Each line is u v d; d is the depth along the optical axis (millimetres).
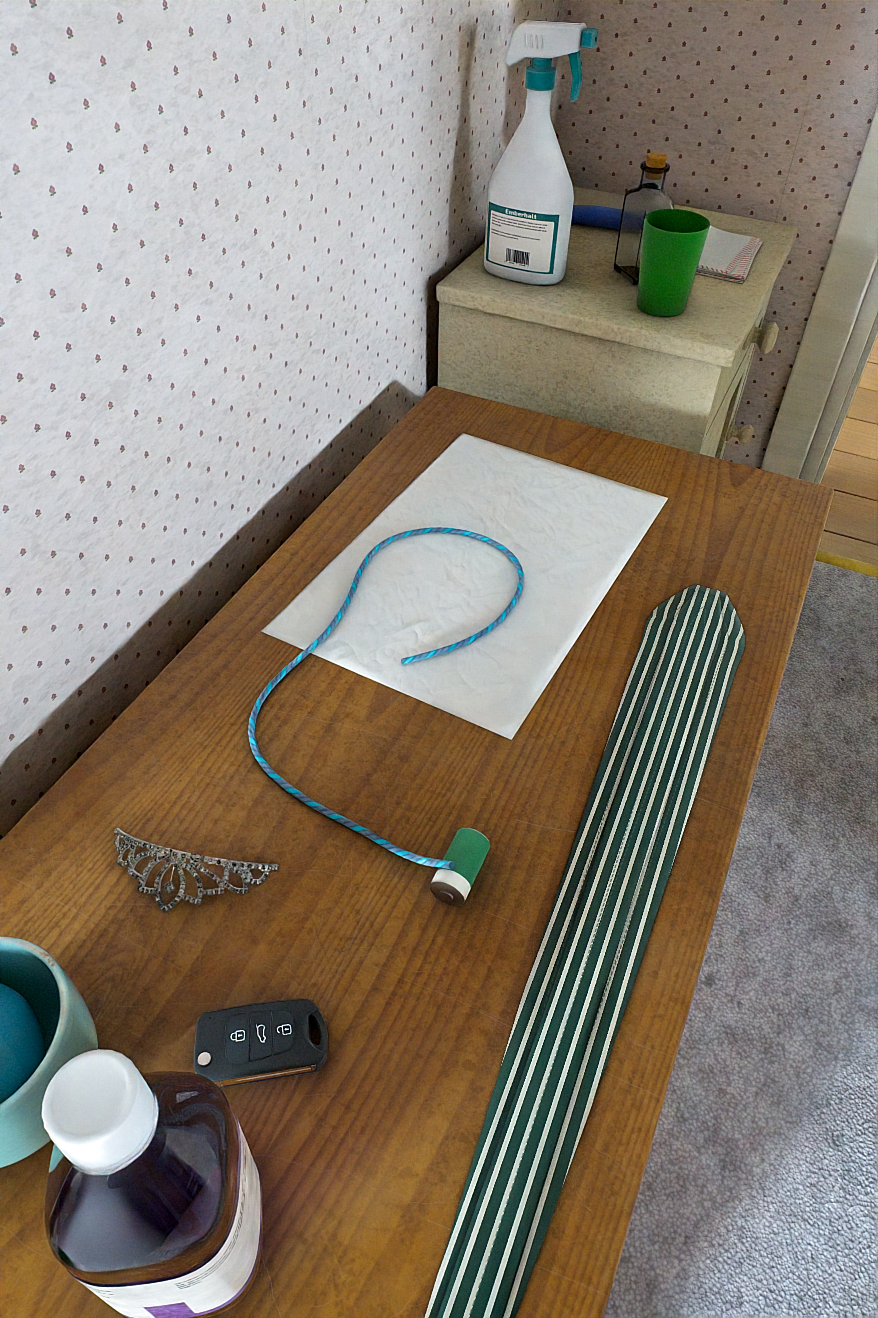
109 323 673
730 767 710
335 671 773
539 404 1189
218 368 812
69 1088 330
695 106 1277
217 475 864
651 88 1286
